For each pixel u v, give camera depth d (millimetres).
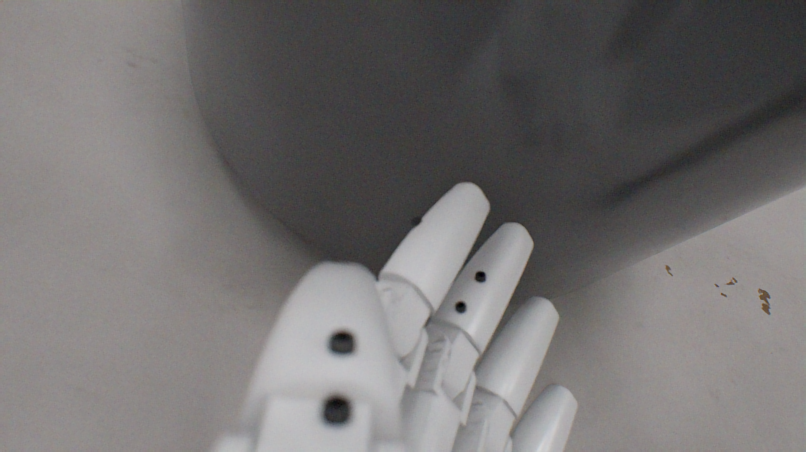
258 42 176
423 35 135
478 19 125
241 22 177
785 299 362
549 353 282
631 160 148
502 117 145
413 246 129
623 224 180
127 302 227
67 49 279
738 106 128
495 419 142
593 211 173
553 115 140
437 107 151
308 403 52
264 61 179
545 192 166
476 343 138
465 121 151
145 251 241
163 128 274
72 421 201
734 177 155
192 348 227
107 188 249
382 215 201
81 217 239
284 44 167
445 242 130
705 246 363
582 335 294
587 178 158
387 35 141
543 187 164
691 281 342
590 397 276
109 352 216
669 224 184
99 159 255
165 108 281
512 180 165
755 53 114
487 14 124
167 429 209
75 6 294
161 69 292
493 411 142
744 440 294
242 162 236
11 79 261
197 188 264
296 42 162
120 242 239
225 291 243
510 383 145
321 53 159
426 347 134
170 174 263
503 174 163
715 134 137
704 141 139
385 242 215
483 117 147
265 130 205
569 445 260
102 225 240
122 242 239
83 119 263
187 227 252
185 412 214
